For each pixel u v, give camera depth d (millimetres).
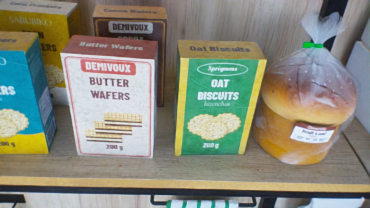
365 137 587
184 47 435
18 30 511
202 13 656
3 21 503
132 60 401
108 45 421
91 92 428
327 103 445
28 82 418
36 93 436
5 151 482
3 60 397
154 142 512
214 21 667
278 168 507
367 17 675
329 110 446
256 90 452
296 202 1028
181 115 464
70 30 517
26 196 963
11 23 505
